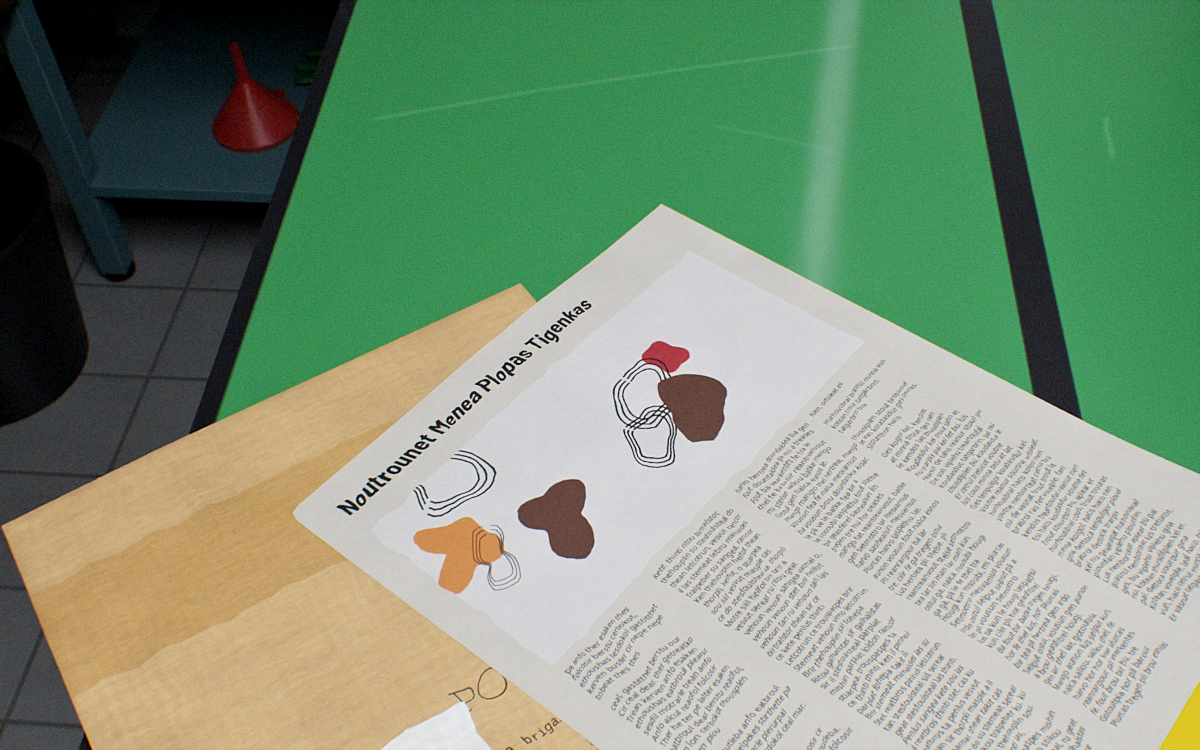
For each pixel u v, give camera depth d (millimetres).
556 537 474
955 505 483
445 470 496
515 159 620
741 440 504
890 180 603
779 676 436
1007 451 499
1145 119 627
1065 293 553
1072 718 426
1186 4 687
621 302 554
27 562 476
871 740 421
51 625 457
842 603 454
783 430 508
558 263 573
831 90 648
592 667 440
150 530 482
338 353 542
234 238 1901
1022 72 653
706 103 643
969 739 420
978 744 419
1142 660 440
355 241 586
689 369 528
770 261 569
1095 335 537
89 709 435
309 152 627
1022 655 442
